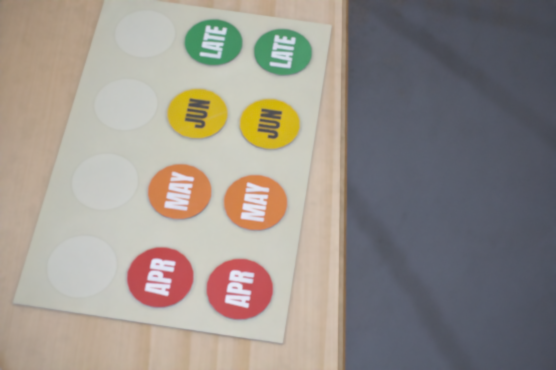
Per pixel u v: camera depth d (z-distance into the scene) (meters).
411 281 1.350
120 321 0.381
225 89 0.435
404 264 1.362
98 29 0.448
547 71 1.534
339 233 0.403
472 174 1.437
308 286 0.391
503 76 1.526
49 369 0.370
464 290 1.346
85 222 0.400
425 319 1.323
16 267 0.390
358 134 1.463
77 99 0.429
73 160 0.414
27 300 0.382
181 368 0.372
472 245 1.380
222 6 0.458
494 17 1.582
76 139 0.419
